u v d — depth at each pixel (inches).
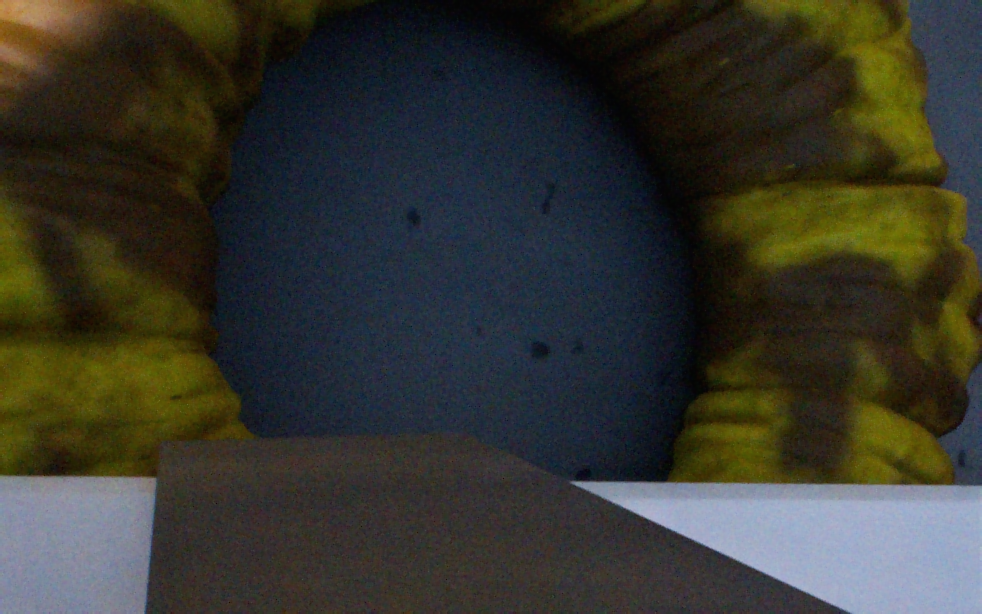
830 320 7.62
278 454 2.75
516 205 7.72
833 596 2.54
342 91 7.29
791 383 7.65
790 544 2.70
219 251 7.01
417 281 7.47
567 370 7.86
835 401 7.59
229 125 6.34
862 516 2.81
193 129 6.08
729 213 7.66
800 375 7.64
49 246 5.80
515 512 1.99
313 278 7.22
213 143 6.19
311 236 7.21
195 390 6.07
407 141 7.45
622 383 8.01
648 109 7.59
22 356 5.84
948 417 7.95
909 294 7.72
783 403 7.59
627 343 8.03
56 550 2.57
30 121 5.74
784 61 7.44
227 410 6.21
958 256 7.93
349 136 7.31
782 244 7.63
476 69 7.62
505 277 7.69
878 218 7.68
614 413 7.99
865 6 7.60
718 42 7.36
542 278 7.79
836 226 7.63
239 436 6.24
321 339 7.24
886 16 7.69
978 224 9.18
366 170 7.35
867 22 7.61
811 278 7.62
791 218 7.62
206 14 6.06
